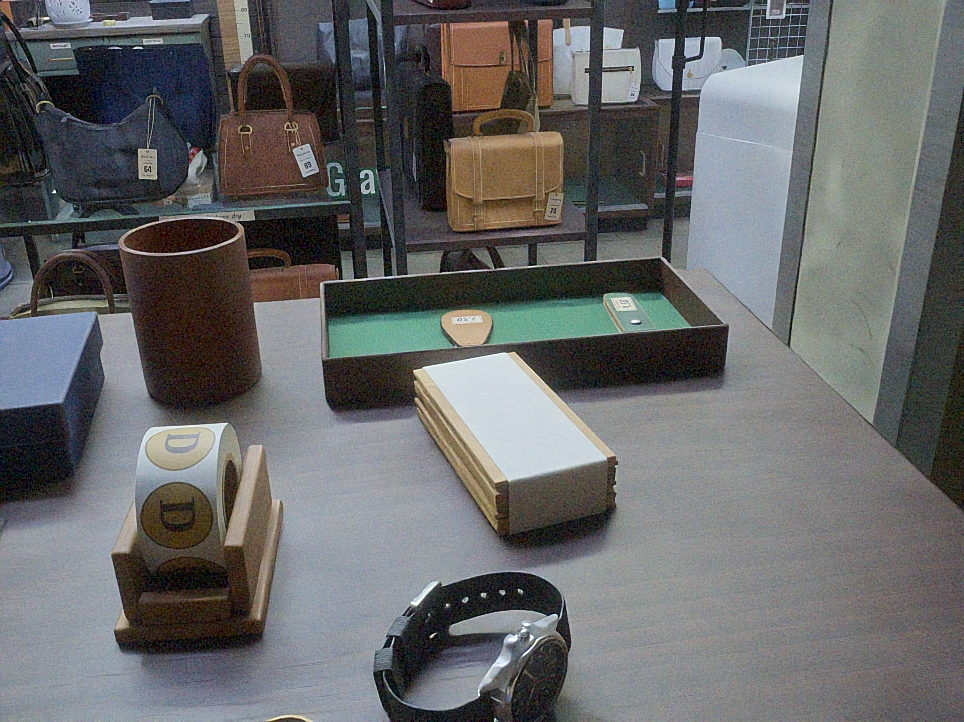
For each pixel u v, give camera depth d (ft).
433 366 1.796
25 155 6.634
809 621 1.296
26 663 1.254
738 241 6.152
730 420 1.795
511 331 2.141
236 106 7.405
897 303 2.121
